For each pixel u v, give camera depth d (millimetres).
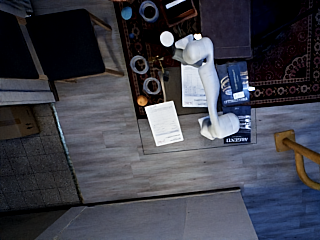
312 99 2370
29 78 1551
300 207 2781
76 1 1972
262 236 2878
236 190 2542
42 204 2541
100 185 2516
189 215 2132
